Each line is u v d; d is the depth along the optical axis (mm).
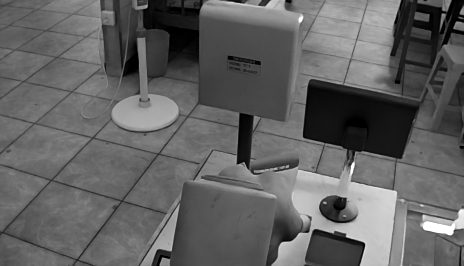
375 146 929
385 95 855
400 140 897
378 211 1004
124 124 2811
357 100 867
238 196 384
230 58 857
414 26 3918
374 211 1004
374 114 876
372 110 871
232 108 912
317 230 871
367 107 870
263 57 836
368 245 924
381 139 911
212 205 385
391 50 3774
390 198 1038
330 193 1047
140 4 2541
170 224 958
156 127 2808
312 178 1087
